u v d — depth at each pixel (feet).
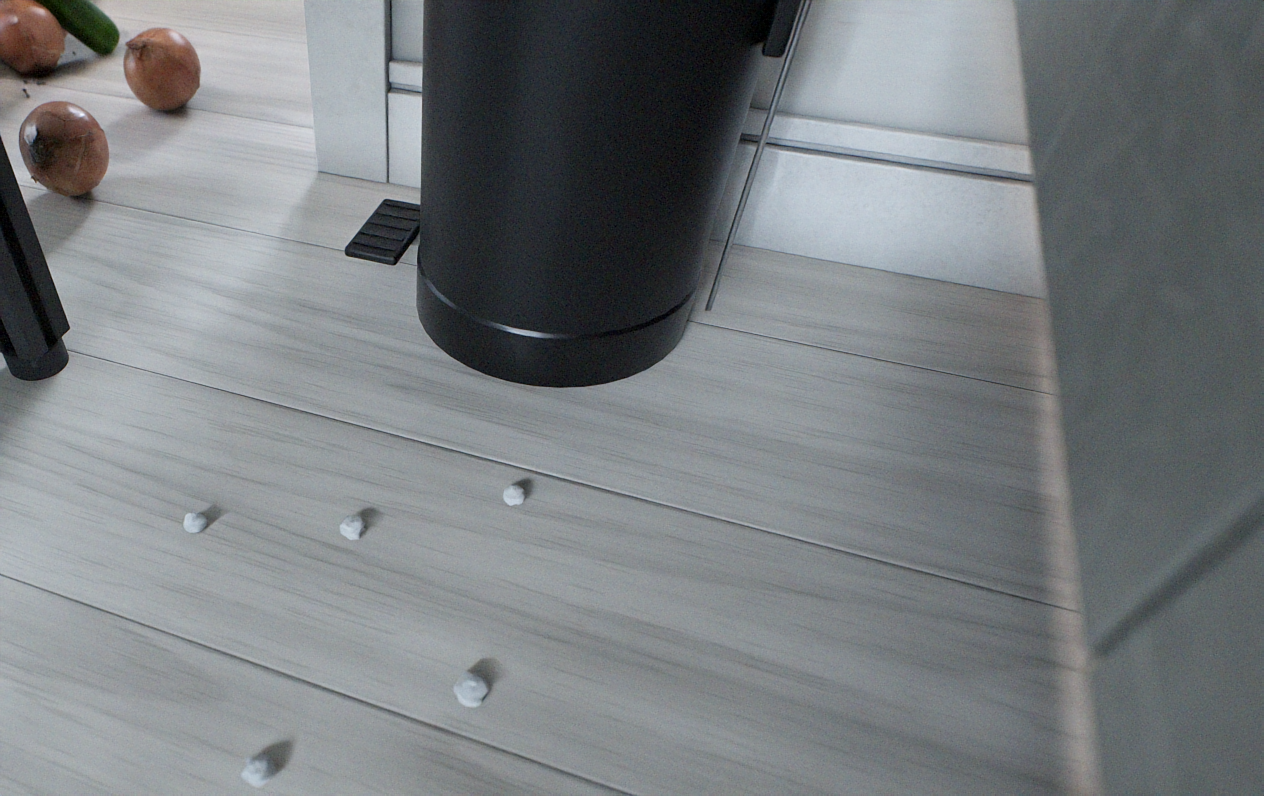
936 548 1.609
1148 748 0.413
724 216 2.230
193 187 2.550
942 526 1.643
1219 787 0.362
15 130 2.821
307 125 2.785
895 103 1.941
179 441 1.852
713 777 1.335
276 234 2.371
